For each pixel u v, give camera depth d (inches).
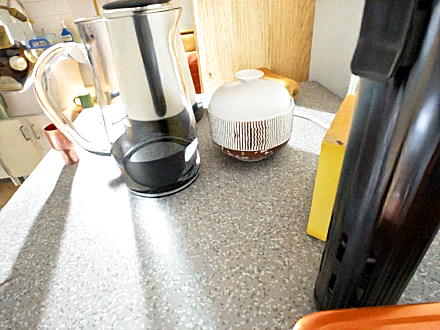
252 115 12.85
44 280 9.93
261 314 8.23
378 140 4.08
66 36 76.32
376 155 4.19
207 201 12.89
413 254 4.87
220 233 11.14
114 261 10.41
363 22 3.35
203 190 13.62
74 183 15.17
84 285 9.62
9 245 11.57
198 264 9.97
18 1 69.63
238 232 11.10
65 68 70.01
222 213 12.12
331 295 6.64
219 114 13.67
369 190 4.55
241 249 10.37
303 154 15.55
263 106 12.79
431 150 3.65
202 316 8.34
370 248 5.07
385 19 3.09
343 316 3.81
